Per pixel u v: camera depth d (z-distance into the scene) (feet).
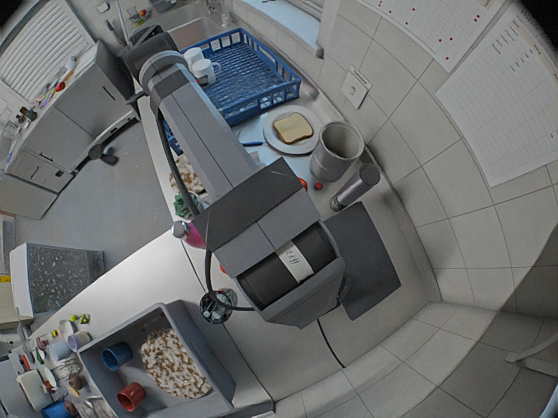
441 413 0.594
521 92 0.265
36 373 1.444
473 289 1.153
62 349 1.517
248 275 0.478
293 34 1.537
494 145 0.606
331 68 1.584
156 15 2.750
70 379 1.438
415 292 1.848
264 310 0.492
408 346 1.433
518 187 0.538
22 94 1.829
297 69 2.027
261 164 1.795
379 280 1.777
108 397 1.311
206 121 0.457
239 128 2.100
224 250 0.454
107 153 5.307
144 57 0.434
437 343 1.189
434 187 1.279
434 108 0.906
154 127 2.127
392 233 1.938
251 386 1.726
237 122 2.082
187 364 1.717
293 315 0.556
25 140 2.366
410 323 1.731
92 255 4.304
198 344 1.611
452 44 0.476
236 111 2.135
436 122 0.958
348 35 1.102
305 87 2.149
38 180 3.752
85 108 3.484
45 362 1.610
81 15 1.554
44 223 4.989
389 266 1.795
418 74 0.848
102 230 4.937
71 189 5.157
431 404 0.714
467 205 1.012
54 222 4.989
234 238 0.455
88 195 5.105
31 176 3.334
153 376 1.660
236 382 1.732
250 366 1.761
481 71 0.428
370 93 1.378
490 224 0.846
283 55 2.062
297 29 1.515
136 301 1.841
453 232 1.247
